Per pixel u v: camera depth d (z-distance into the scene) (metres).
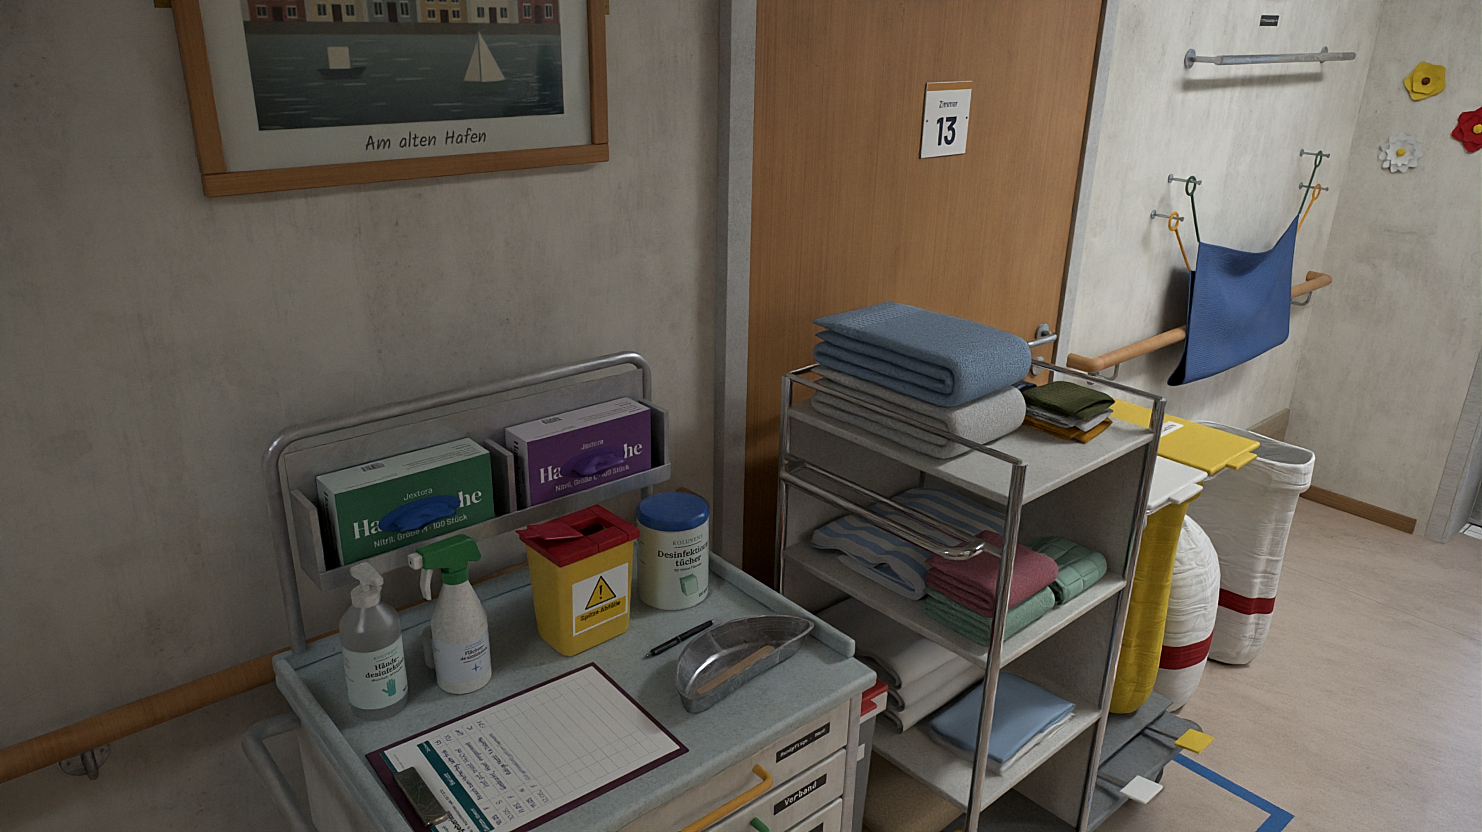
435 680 1.392
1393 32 3.550
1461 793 2.570
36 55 1.136
